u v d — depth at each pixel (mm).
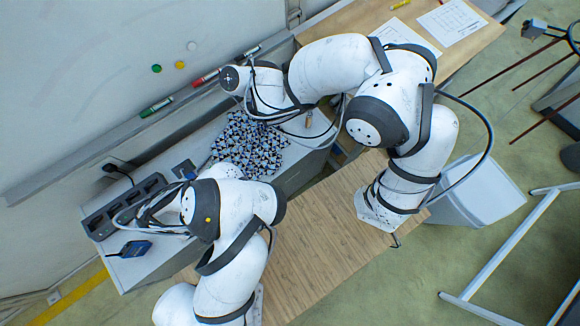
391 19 1055
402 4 1075
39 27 491
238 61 898
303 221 920
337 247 892
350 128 383
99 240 884
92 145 783
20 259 1090
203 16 706
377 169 998
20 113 589
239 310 425
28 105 587
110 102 723
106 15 550
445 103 2090
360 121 357
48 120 645
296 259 874
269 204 453
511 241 1503
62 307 1509
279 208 471
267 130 1043
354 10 1069
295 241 895
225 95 1033
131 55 656
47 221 1016
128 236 915
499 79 2191
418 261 1653
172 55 737
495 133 2002
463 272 1636
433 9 1084
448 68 974
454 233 1722
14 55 499
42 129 653
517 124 2037
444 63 982
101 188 1079
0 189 706
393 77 357
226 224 391
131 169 1088
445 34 1034
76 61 582
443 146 387
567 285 1624
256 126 1028
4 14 446
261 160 995
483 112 2068
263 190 458
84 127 730
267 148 1037
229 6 736
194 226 373
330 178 980
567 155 1881
